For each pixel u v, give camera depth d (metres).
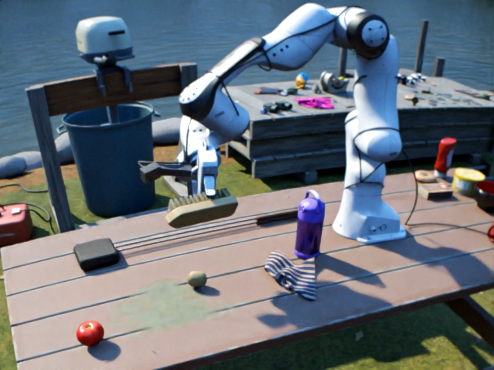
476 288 1.270
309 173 3.221
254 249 1.412
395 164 3.540
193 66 2.344
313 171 3.240
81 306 1.267
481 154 3.755
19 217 2.815
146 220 1.566
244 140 3.332
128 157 2.740
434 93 3.403
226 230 1.497
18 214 2.845
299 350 2.135
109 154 2.694
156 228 1.526
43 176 3.637
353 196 1.347
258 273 1.329
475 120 3.298
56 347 1.164
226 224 1.474
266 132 2.928
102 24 2.051
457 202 1.609
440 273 1.303
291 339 1.170
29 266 1.420
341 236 1.448
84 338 1.112
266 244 1.429
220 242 1.449
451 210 1.563
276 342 1.161
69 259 1.431
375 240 1.410
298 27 0.933
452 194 1.621
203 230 1.503
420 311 2.282
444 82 3.721
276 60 0.977
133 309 1.245
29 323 1.233
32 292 1.325
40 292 1.323
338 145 3.184
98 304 1.276
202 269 1.353
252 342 1.140
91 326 1.124
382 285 1.271
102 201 2.970
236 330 1.172
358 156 1.289
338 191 1.667
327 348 2.135
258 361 2.102
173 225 1.058
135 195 2.963
